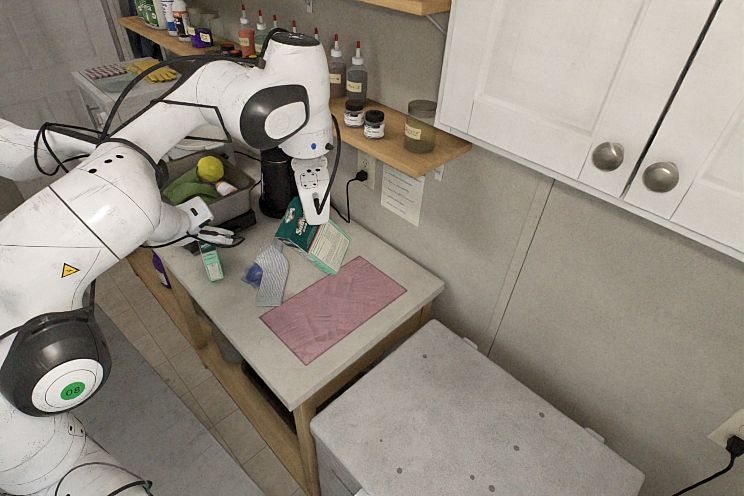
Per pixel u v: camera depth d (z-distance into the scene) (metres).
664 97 0.428
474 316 1.259
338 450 0.913
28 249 0.406
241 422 1.807
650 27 0.410
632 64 0.435
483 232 1.087
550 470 0.895
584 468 0.900
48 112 2.550
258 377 1.801
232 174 1.384
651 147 0.457
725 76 0.384
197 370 1.993
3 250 0.401
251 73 0.546
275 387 0.968
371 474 0.876
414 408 0.995
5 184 2.691
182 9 1.474
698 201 0.446
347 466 0.891
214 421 1.805
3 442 0.459
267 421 1.654
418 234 1.281
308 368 1.011
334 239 0.859
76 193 0.431
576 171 0.531
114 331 1.271
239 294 1.185
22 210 0.419
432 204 1.179
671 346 0.848
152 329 2.166
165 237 0.873
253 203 1.531
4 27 2.211
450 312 1.335
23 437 0.476
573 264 0.934
